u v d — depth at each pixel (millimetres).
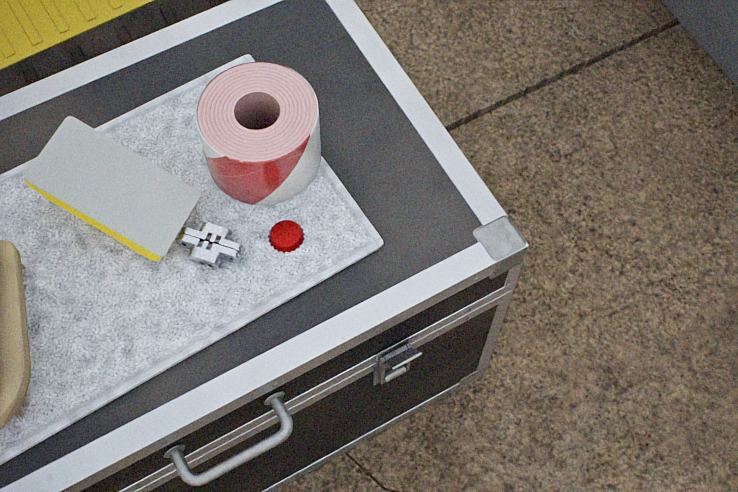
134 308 789
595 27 1358
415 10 1367
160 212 798
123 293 794
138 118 870
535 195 1237
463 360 1024
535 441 1095
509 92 1307
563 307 1169
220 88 800
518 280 1184
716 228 1219
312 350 778
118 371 765
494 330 986
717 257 1201
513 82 1314
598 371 1133
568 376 1130
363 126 874
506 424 1104
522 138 1275
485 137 1275
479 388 1122
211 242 806
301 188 832
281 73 808
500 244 821
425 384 1024
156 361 769
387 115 880
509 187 1242
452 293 822
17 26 1175
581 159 1262
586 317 1163
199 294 795
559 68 1326
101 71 896
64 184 774
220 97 797
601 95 1307
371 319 791
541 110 1295
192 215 827
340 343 781
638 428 1104
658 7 1375
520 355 1141
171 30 918
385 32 1349
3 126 870
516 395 1119
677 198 1238
